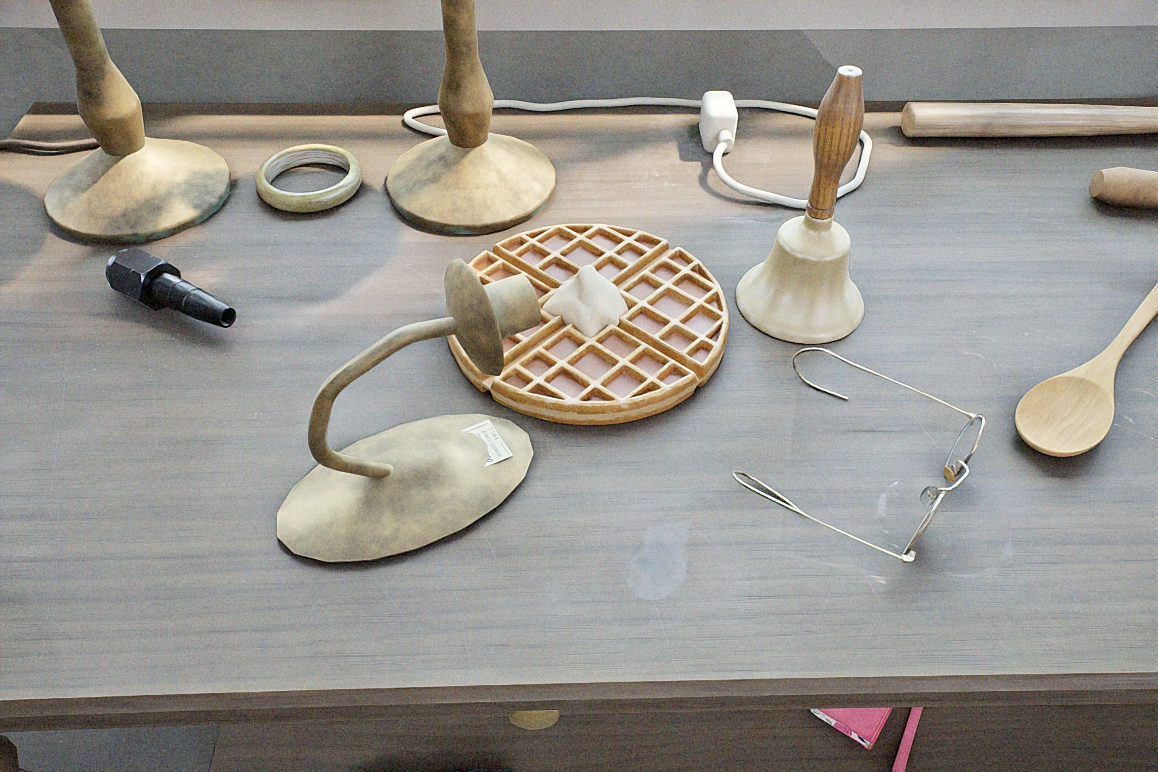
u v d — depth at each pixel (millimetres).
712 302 596
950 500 501
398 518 474
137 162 655
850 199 700
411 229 666
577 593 457
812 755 1057
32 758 1267
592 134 761
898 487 507
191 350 575
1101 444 531
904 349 584
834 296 582
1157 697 440
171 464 511
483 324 423
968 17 808
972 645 441
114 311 599
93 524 483
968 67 840
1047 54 834
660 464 516
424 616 447
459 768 1041
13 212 673
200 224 666
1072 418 537
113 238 642
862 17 804
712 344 560
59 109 775
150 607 449
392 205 687
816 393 556
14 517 485
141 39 798
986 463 519
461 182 664
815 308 581
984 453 525
